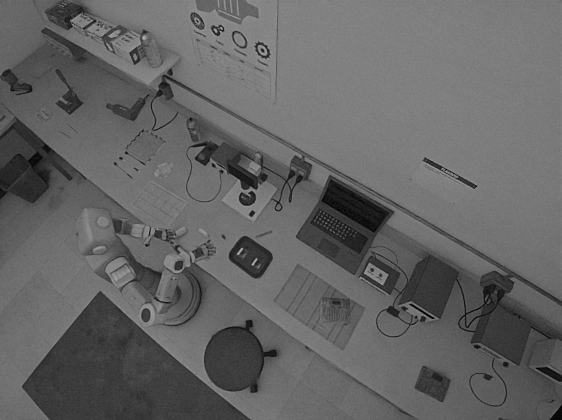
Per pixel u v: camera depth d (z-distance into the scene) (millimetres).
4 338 2141
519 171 886
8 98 2128
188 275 2292
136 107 1992
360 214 1563
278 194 1748
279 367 2105
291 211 1699
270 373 2086
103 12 1663
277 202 1713
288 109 1351
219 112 1743
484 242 1220
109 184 1782
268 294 1493
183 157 1868
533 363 1262
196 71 1563
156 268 2437
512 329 1303
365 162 1310
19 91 2159
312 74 1116
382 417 1938
